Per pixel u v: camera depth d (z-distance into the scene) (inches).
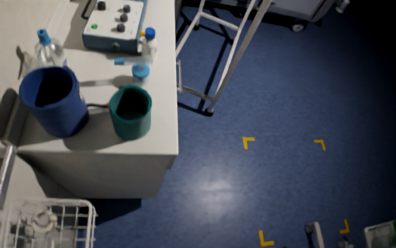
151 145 22.61
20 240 18.52
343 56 99.52
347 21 119.87
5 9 16.40
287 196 59.27
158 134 23.36
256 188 58.52
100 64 26.10
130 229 47.55
